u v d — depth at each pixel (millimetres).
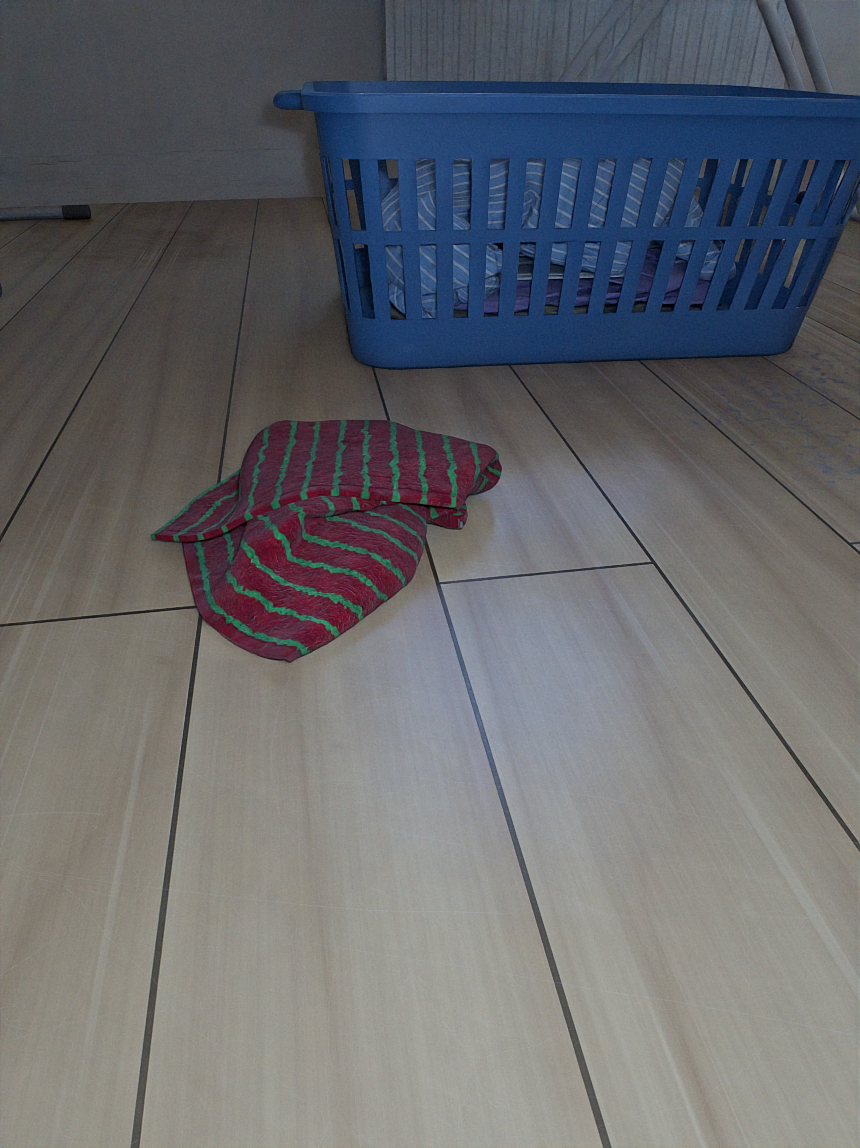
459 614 439
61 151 1573
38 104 1517
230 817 322
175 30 1486
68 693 383
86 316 927
